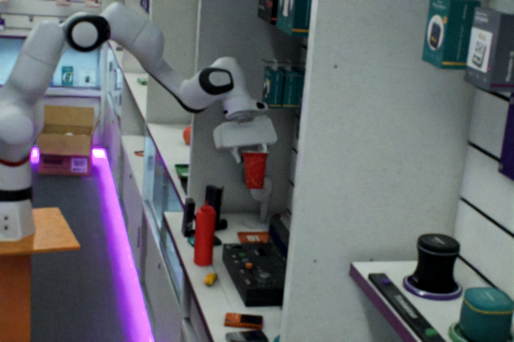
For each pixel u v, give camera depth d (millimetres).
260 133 2646
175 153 3626
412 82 1683
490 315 1398
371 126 1689
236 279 2378
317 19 1600
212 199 2861
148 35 2494
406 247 1786
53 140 6112
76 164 6194
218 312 2235
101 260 4809
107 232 5219
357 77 1652
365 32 1630
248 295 2267
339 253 1752
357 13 1616
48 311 4169
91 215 5474
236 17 2782
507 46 1325
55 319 4097
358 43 1633
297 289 1752
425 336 1415
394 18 1636
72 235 2596
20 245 2490
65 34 2422
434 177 1755
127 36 2483
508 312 1403
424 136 1723
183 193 3132
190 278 2424
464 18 1499
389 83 1672
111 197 5836
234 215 2953
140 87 4850
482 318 1399
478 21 1373
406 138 1714
